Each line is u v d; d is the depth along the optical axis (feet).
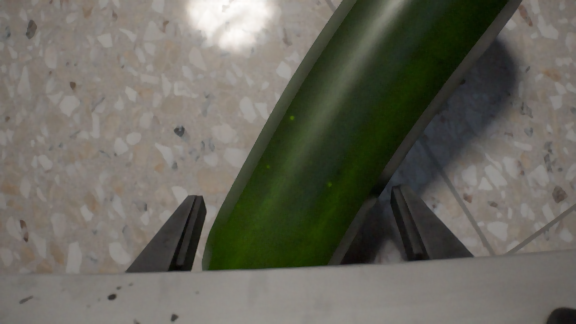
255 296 0.176
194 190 0.459
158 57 0.482
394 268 0.184
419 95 0.326
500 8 0.318
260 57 0.477
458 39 0.317
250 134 0.465
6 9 0.501
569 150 0.448
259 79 0.473
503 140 0.453
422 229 0.313
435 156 0.453
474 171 0.449
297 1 0.485
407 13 0.312
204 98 0.473
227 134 0.466
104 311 0.172
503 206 0.443
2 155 0.474
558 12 0.471
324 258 0.325
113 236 0.455
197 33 0.484
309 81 0.337
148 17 0.490
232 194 0.346
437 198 0.447
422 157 0.454
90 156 0.469
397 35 0.314
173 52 0.482
